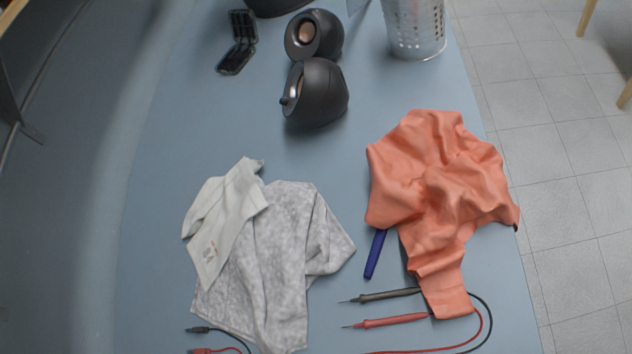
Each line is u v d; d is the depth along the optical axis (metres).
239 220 0.438
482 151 0.500
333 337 0.424
